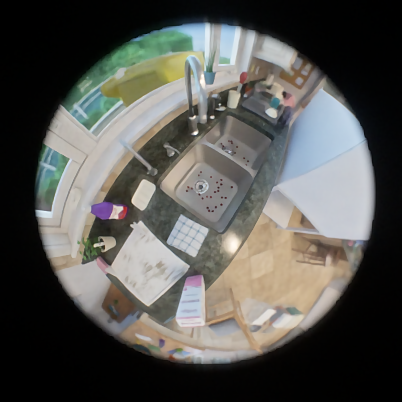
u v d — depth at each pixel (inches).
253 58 11.55
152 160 17.24
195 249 13.59
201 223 14.75
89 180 8.33
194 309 5.82
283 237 46.65
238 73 18.02
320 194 11.83
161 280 11.92
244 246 46.06
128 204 15.16
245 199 15.83
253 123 20.68
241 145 29.87
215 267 13.08
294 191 17.70
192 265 13.12
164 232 14.28
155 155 17.28
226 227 15.61
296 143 18.87
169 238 13.33
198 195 25.85
